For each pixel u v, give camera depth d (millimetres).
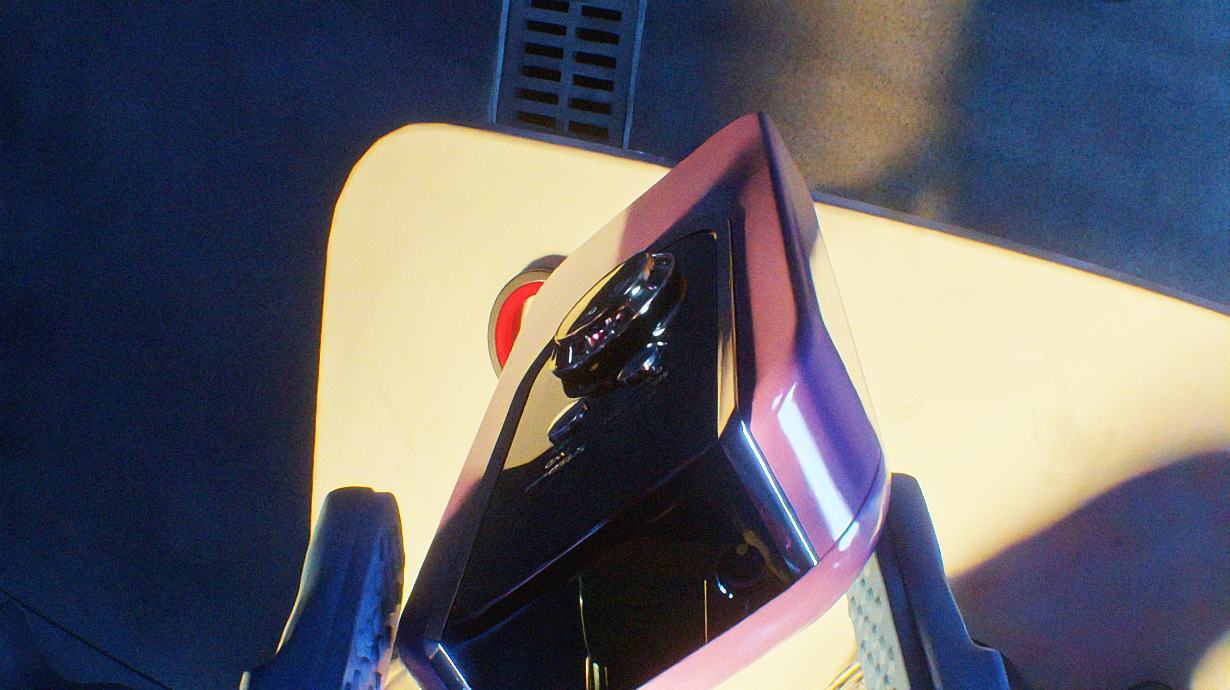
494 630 129
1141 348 280
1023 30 946
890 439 304
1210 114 902
